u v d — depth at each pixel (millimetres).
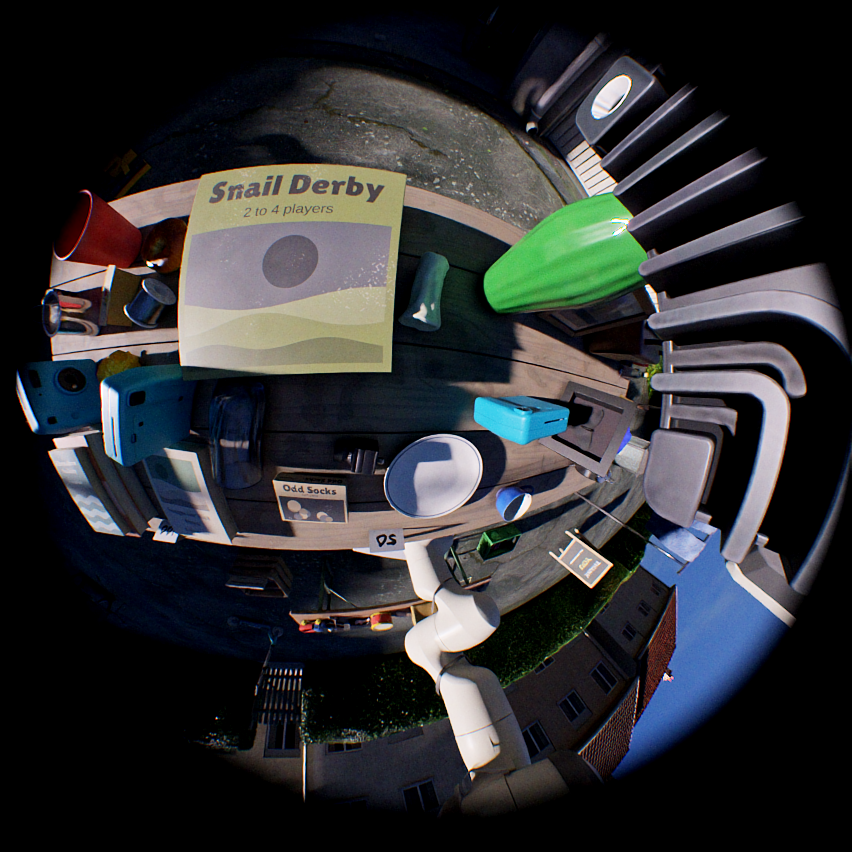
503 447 398
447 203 229
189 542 710
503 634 2721
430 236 241
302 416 253
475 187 809
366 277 184
